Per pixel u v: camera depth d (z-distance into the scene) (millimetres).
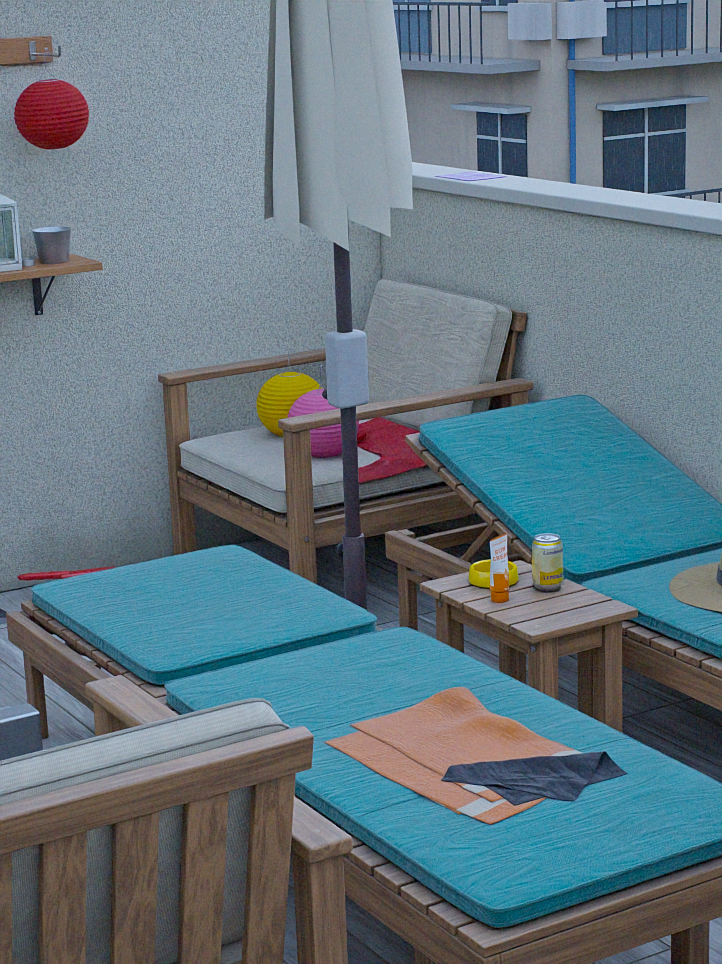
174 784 2507
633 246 5015
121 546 5837
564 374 5366
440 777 3377
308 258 5962
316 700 3752
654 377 5031
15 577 5681
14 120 5395
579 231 5200
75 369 5642
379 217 4417
